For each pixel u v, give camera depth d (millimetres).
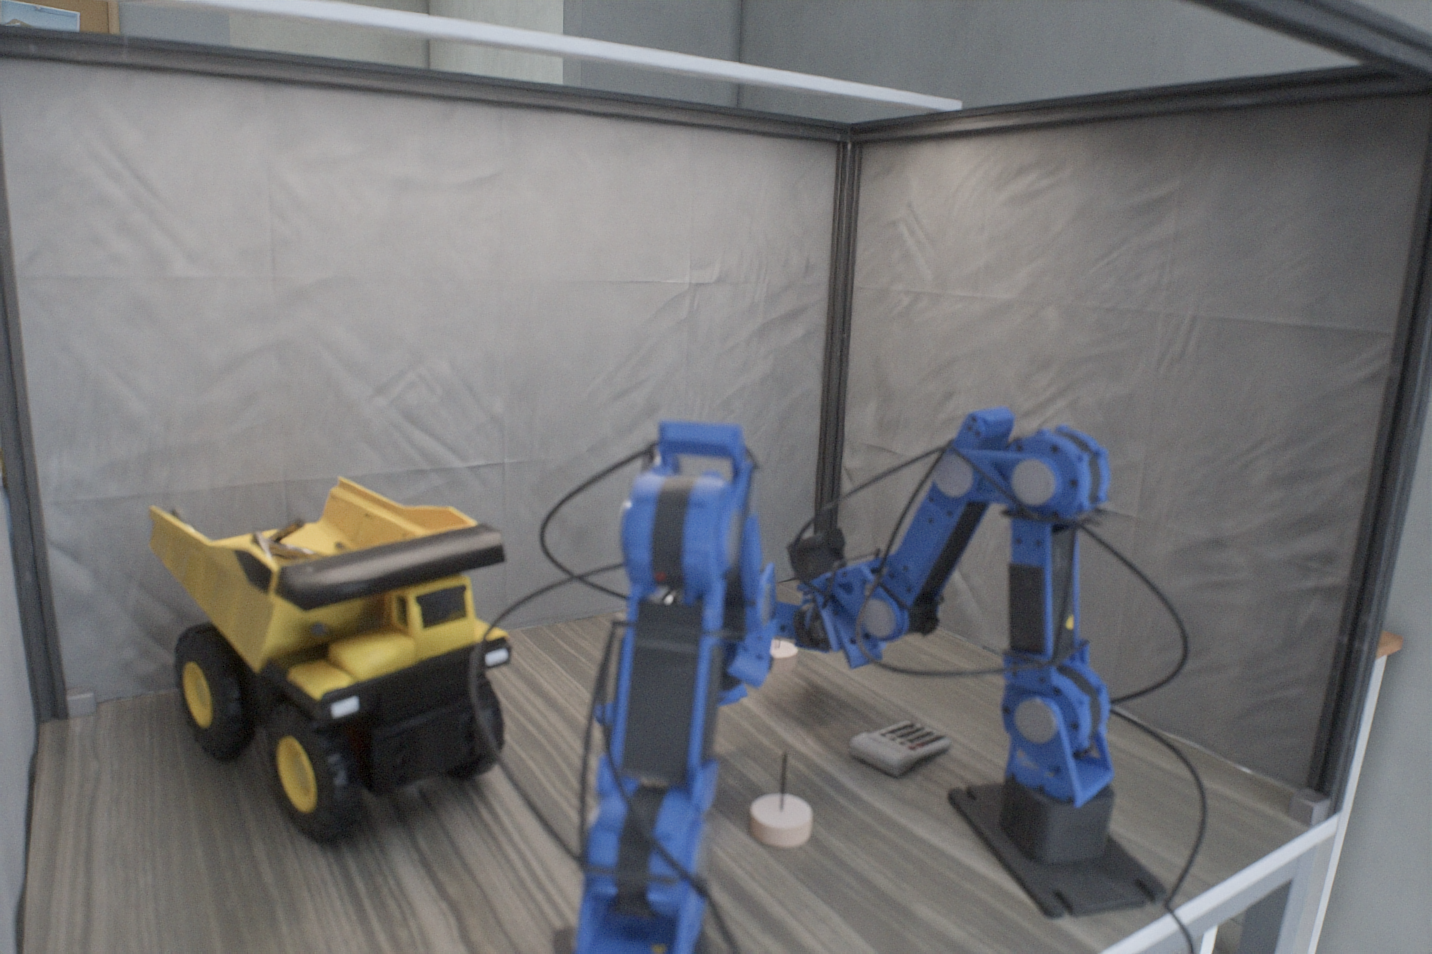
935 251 1482
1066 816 908
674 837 661
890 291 1571
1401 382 928
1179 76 1801
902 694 1299
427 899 851
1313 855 1046
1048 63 2039
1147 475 1212
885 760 1089
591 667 1347
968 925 845
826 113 2642
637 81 2782
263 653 917
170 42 1043
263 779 1028
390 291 1269
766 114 1471
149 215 1099
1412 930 1591
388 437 1308
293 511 1262
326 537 1207
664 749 697
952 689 1320
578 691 1272
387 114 1218
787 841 950
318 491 1272
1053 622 911
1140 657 1240
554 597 1494
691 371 1542
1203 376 1130
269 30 4839
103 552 1146
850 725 1208
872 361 1623
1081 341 1269
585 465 1470
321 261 1211
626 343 1468
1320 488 1032
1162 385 1182
